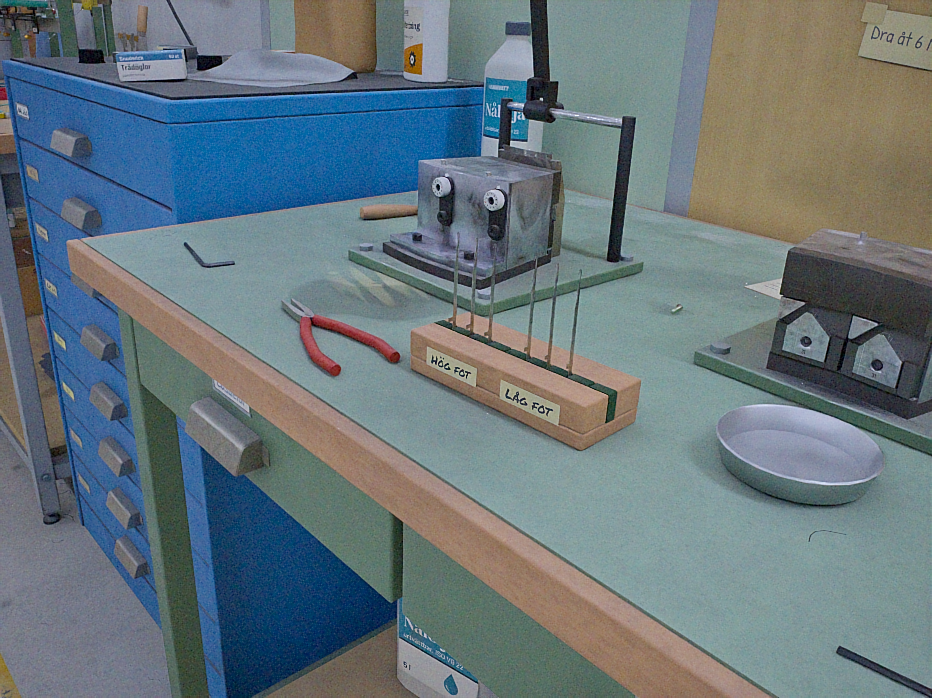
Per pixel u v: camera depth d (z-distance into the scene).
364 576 0.607
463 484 0.456
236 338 0.638
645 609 0.366
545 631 0.458
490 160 0.833
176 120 0.943
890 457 0.504
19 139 1.460
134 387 0.922
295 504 0.668
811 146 0.951
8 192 1.598
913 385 0.517
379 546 0.578
